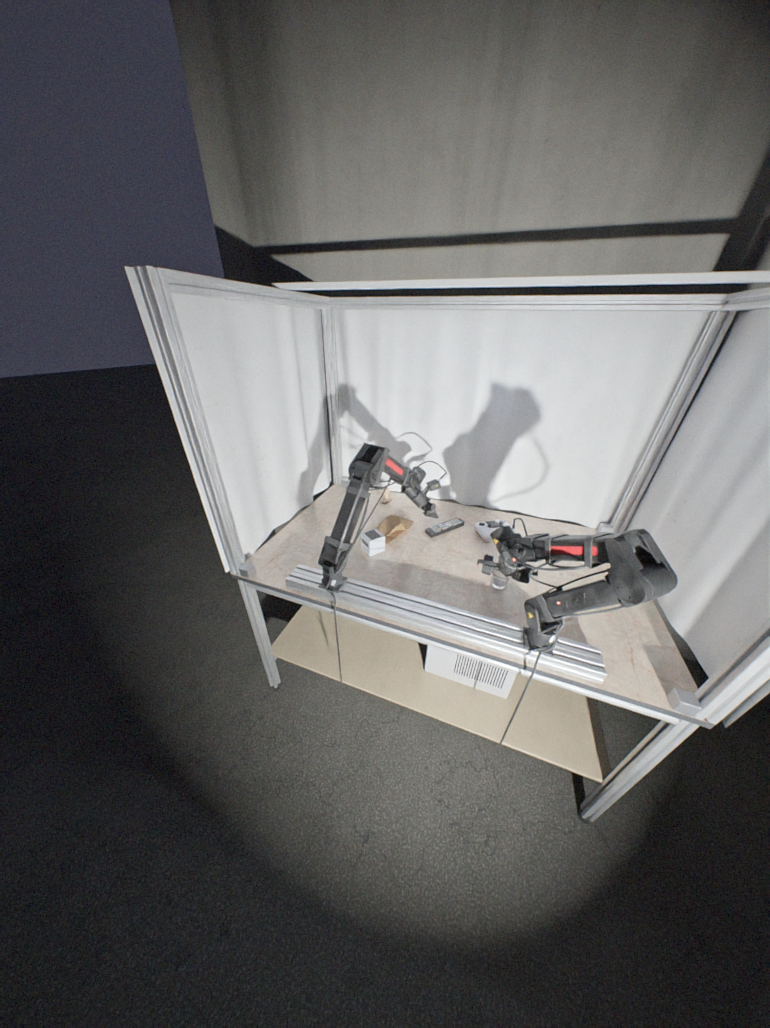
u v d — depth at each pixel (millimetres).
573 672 770
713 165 877
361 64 1035
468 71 959
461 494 1508
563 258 1079
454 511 1464
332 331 1309
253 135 1237
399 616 894
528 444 1316
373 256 1283
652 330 1001
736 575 752
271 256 1430
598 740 1090
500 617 930
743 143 843
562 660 768
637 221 978
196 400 783
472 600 986
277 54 1099
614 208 982
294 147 1207
